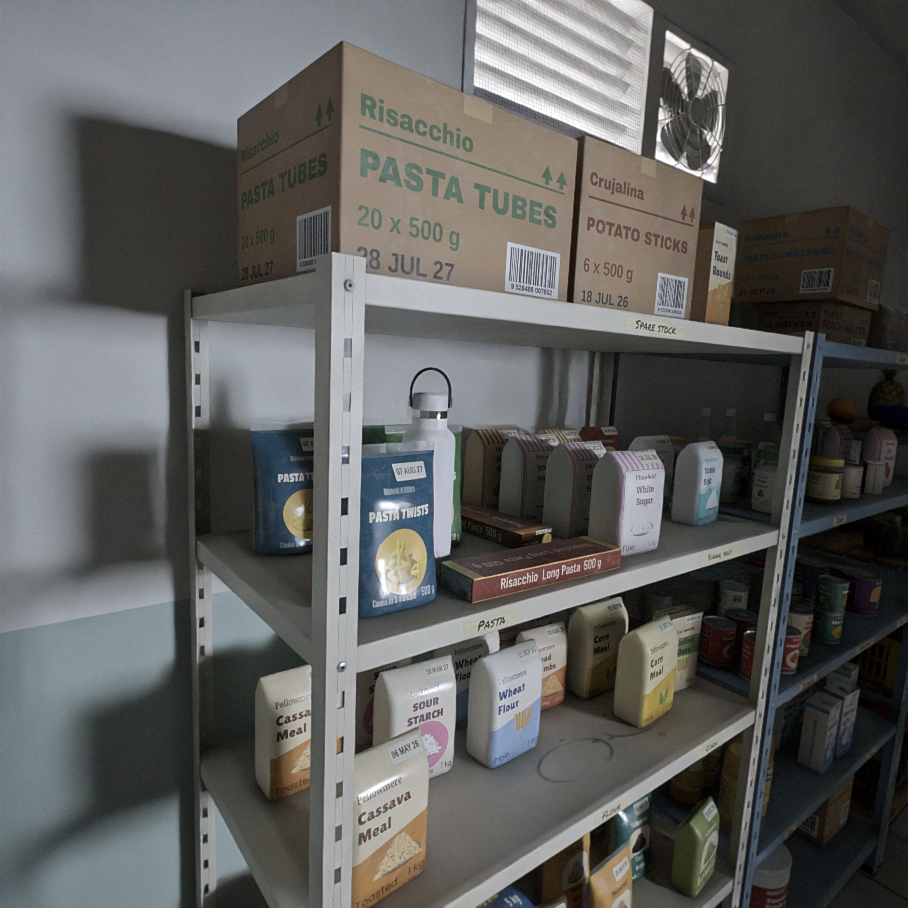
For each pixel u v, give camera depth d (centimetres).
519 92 134.6
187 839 106.3
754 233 163.5
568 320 74.1
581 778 101.2
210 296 82.9
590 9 144.4
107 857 98.4
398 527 70.7
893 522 208.8
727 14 166.9
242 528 104.2
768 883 162.4
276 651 111.5
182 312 93.4
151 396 92.5
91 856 96.9
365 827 72.5
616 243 95.6
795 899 173.6
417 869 79.7
